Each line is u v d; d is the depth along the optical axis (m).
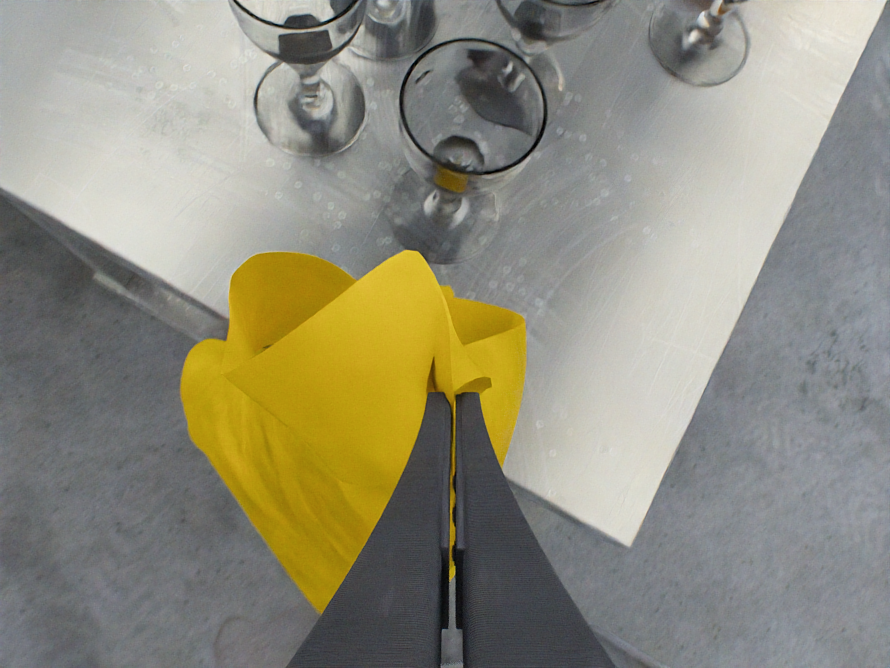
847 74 0.568
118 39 0.508
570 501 0.476
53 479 1.191
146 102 0.501
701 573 1.275
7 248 1.260
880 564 1.313
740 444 1.331
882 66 1.535
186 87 0.506
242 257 0.486
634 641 1.239
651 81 0.547
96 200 0.483
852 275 1.426
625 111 0.540
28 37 0.501
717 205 0.532
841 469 1.342
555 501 0.475
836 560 1.306
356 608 0.083
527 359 0.493
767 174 0.542
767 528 1.304
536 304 0.501
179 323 1.067
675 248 0.521
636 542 1.274
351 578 0.089
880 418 1.371
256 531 1.209
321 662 0.075
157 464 1.214
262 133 0.505
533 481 0.476
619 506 0.479
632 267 0.515
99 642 1.150
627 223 0.521
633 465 0.486
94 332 1.247
